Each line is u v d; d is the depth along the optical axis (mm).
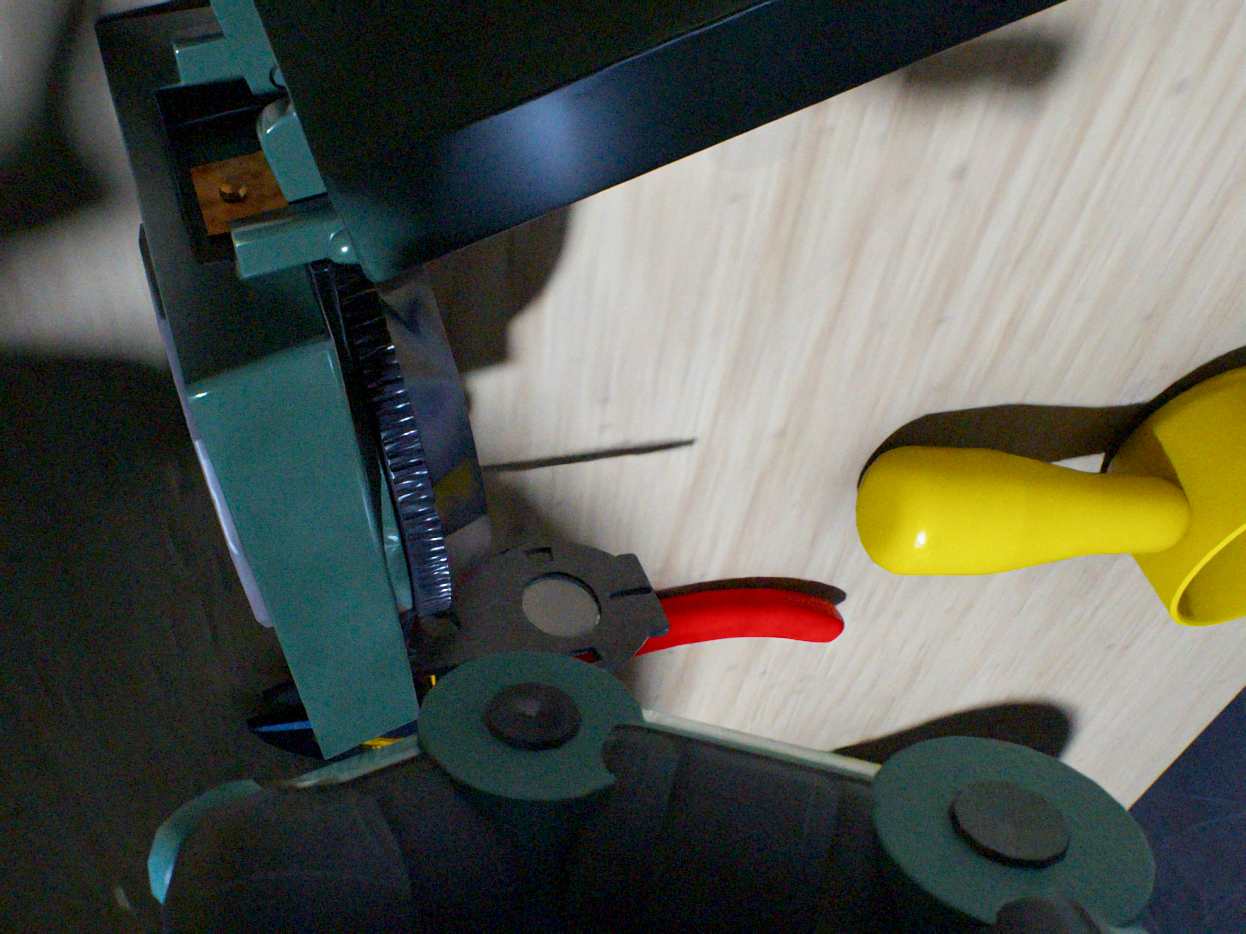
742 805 63
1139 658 372
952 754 66
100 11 126
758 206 177
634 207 170
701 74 89
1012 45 170
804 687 308
